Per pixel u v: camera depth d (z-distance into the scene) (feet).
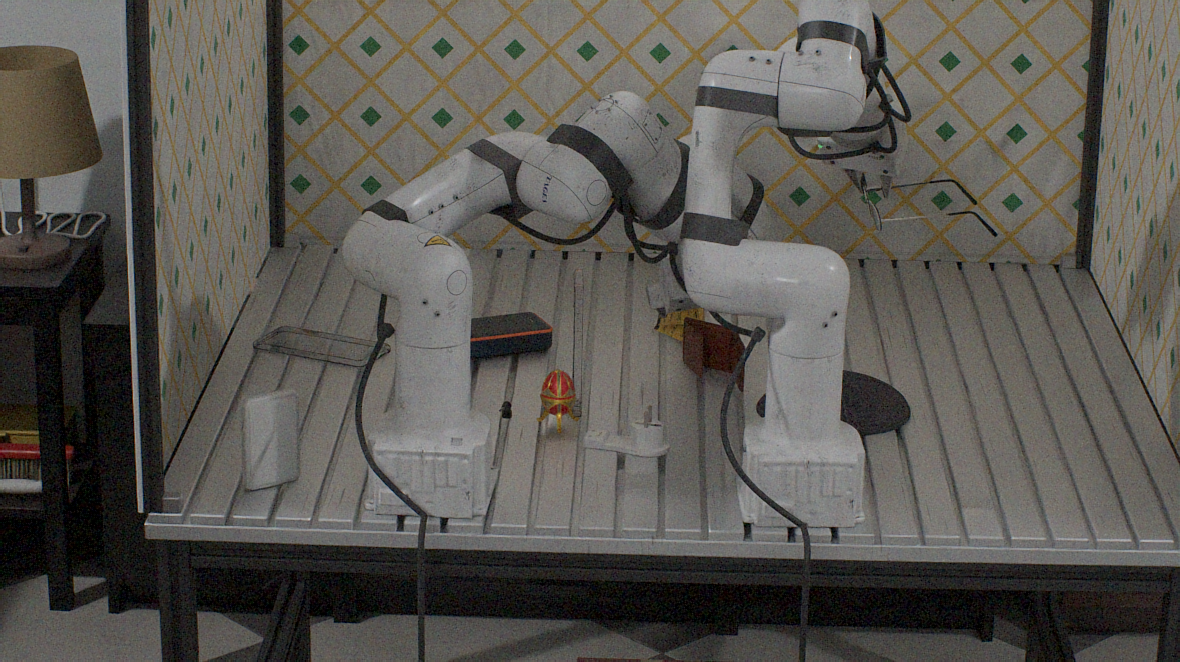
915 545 9.159
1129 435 10.188
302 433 10.065
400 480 9.192
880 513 9.326
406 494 9.194
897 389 10.521
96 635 13.598
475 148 9.653
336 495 9.396
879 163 10.231
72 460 14.466
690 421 10.150
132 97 8.734
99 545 14.695
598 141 9.444
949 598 13.587
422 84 11.946
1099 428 10.145
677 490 9.498
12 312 13.364
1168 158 10.241
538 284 11.702
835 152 10.263
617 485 9.637
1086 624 13.835
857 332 11.167
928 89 11.881
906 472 9.799
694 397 10.398
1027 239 12.088
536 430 10.032
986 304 11.551
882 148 10.027
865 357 10.872
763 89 9.112
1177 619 9.253
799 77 9.091
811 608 13.857
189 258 10.008
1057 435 10.103
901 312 11.426
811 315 9.082
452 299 9.122
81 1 14.119
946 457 9.902
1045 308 11.522
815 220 12.091
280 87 11.903
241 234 11.280
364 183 12.101
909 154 11.979
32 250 13.533
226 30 10.709
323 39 11.893
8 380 14.826
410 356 9.195
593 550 9.197
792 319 9.116
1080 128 11.915
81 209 14.491
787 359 9.157
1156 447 9.962
